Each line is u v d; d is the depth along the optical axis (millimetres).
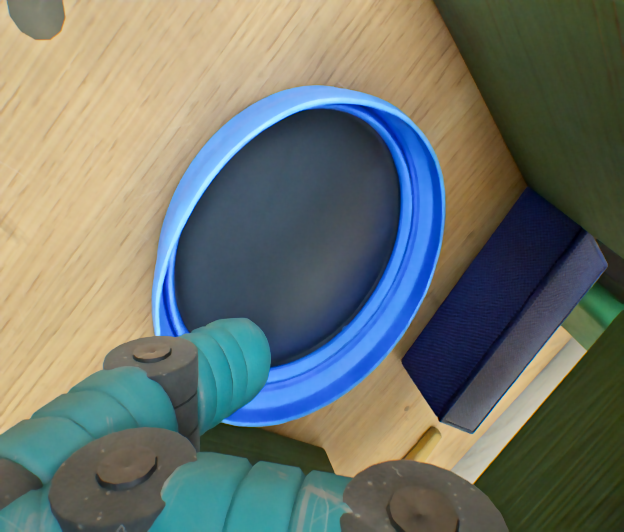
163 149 213
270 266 268
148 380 72
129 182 213
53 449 55
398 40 242
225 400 86
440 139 291
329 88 213
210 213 236
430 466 53
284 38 214
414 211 295
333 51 228
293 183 249
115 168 207
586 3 142
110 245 223
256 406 298
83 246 217
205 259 248
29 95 178
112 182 209
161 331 236
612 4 133
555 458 238
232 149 191
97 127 195
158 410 70
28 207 198
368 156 266
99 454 54
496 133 312
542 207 342
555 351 539
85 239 216
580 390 240
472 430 390
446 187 315
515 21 185
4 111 177
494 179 335
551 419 245
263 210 249
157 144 210
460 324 362
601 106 179
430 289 364
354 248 295
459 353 356
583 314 429
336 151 253
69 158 196
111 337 248
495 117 294
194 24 193
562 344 539
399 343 380
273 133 231
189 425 79
